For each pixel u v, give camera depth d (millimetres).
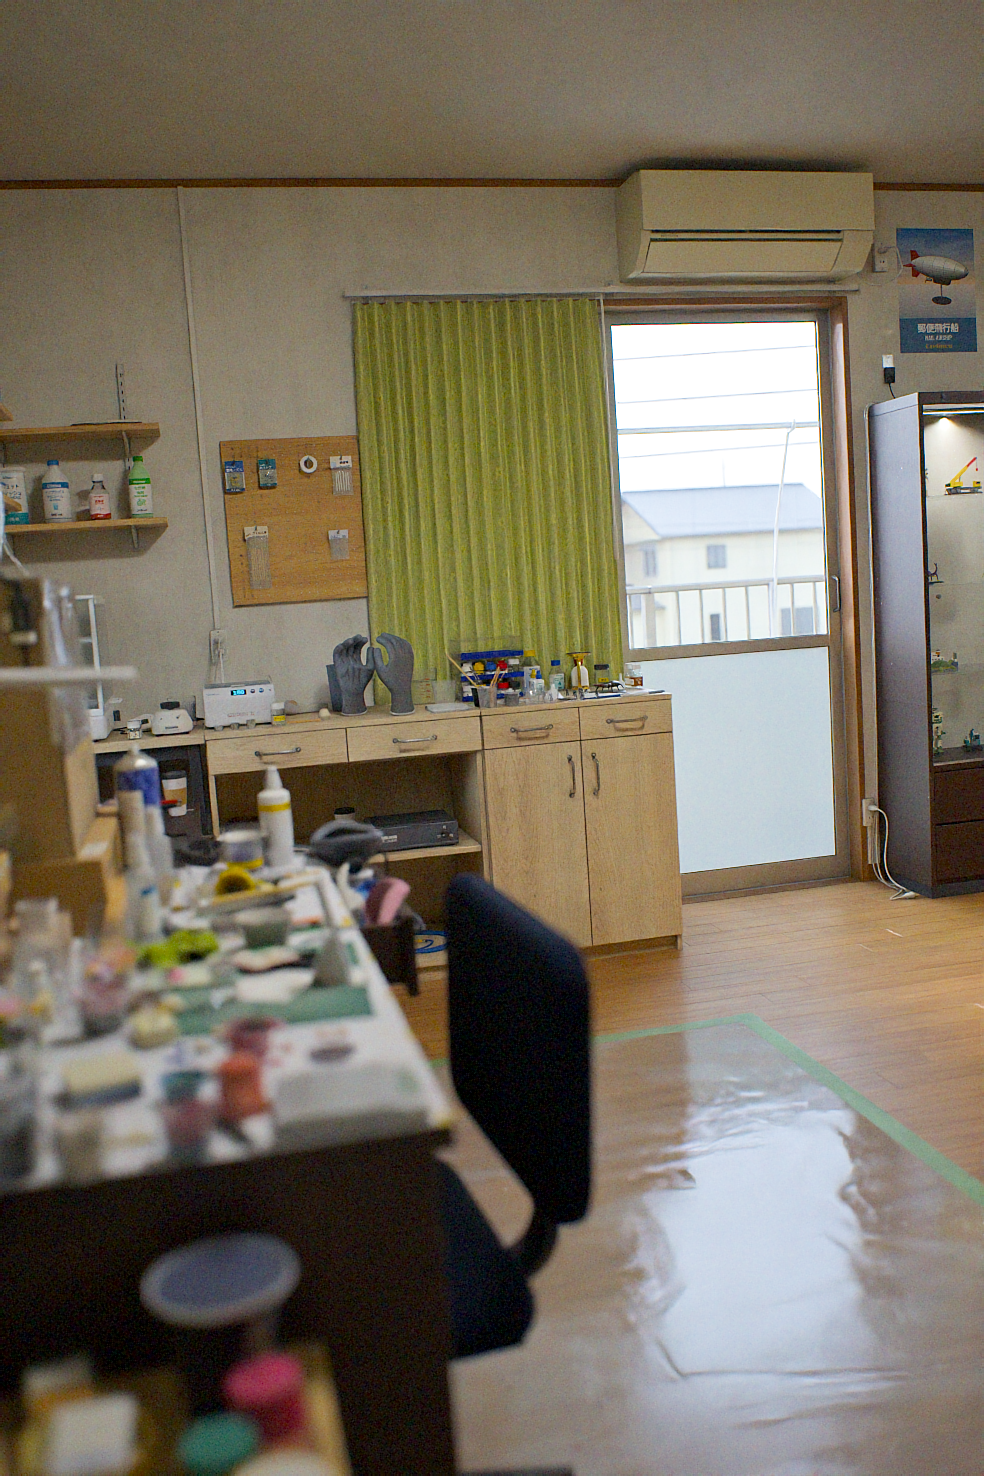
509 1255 1379
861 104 3571
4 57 2891
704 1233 2216
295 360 3969
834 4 2908
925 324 4428
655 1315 1978
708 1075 2917
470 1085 1533
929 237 4400
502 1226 2290
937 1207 2246
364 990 1411
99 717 3474
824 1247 2141
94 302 3821
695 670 4467
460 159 3836
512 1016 1351
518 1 2799
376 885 1940
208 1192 1019
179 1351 919
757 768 4556
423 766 4098
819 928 4032
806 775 4601
